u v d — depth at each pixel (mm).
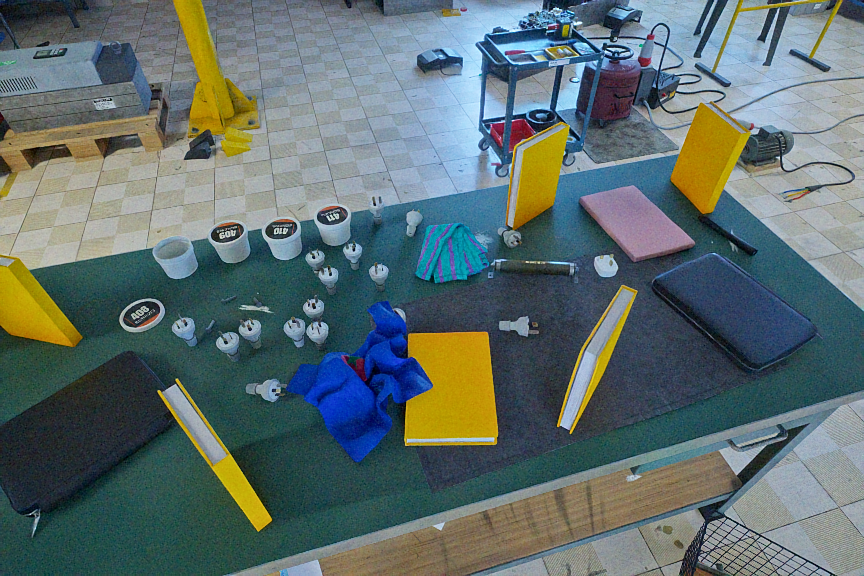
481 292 1074
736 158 1136
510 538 1312
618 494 1385
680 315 1016
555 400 895
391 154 2919
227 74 3671
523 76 3540
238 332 1012
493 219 1242
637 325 1007
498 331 1002
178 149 2987
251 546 739
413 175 2773
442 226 1165
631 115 3171
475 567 1266
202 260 1156
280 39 4102
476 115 3214
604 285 1083
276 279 1111
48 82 2725
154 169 2847
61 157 2945
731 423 862
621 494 1385
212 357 971
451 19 4351
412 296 1071
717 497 1377
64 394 877
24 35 4235
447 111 3254
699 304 994
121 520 767
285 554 731
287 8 4591
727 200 1281
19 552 738
